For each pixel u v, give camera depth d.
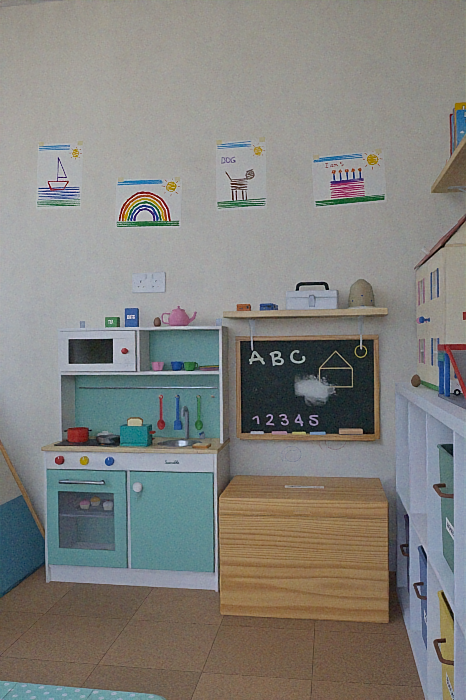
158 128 2.680
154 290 2.675
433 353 1.913
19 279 2.780
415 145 2.514
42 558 2.615
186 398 2.638
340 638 1.942
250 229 2.619
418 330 2.222
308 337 2.567
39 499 2.768
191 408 2.635
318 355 2.568
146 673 1.744
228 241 2.634
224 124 2.635
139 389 2.670
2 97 2.792
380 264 2.537
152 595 2.302
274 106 2.602
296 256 2.590
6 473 2.563
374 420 2.530
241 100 2.624
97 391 2.699
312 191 2.579
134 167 2.697
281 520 2.094
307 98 2.581
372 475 2.544
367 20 2.542
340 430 2.512
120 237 2.707
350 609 2.059
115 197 2.710
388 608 2.042
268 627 2.027
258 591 2.106
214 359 2.619
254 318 2.552
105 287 2.718
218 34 2.638
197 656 1.839
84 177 2.732
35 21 2.767
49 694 1.617
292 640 1.934
